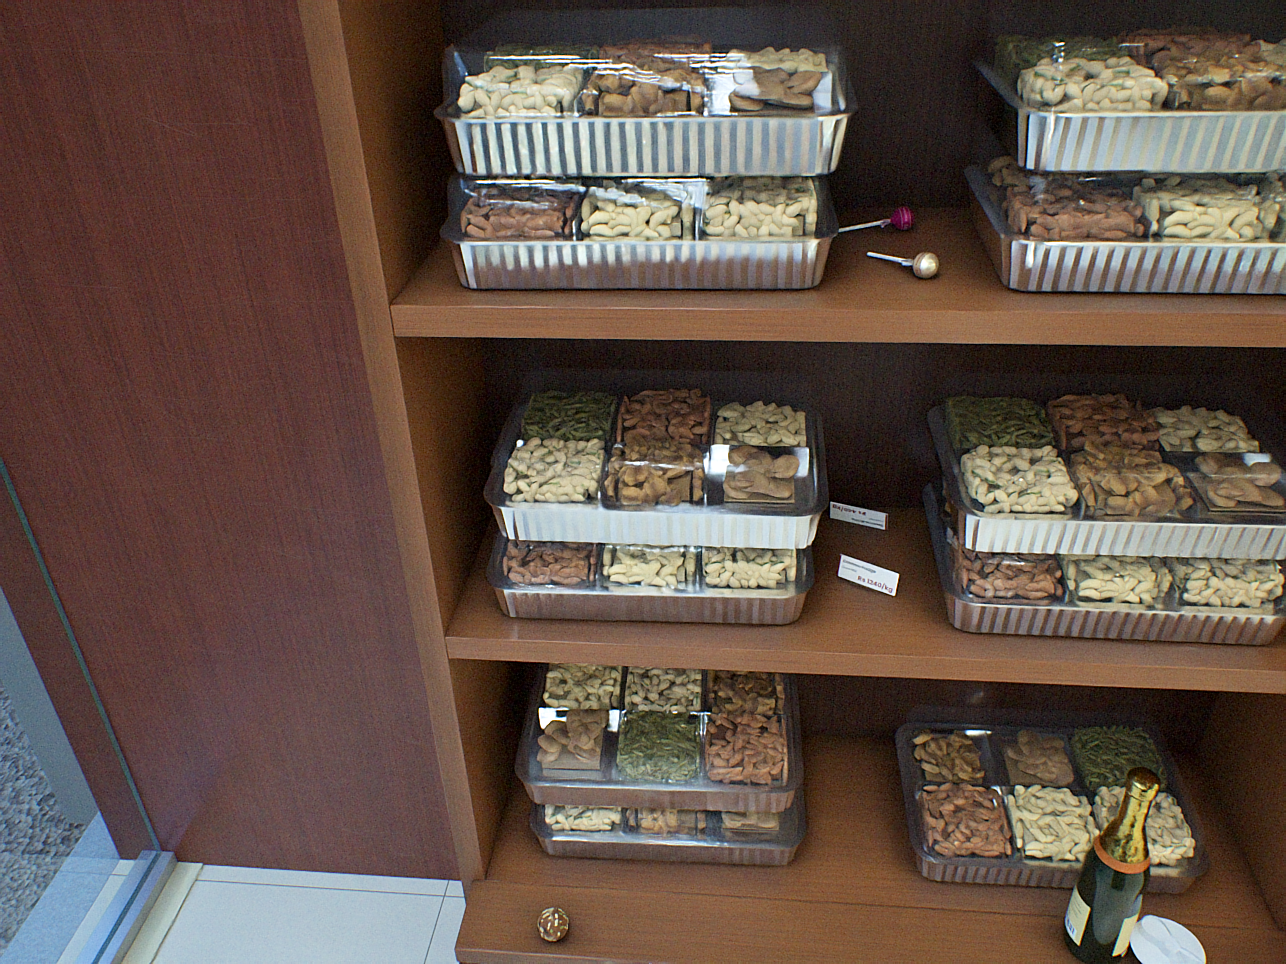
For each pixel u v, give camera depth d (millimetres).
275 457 1569
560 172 1013
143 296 1448
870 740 1729
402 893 2036
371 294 1052
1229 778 1574
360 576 1674
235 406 1528
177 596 1734
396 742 1867
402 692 1801
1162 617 1211
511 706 1671
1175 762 1671
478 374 1415
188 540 1669
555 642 1274
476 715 1451
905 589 1339
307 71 1268
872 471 1471
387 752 1883
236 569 1691
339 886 2054
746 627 1286
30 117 1330
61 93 1310
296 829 2020
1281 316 979
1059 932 1424
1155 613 1211
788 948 1416
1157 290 1019
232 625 1756
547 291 1079
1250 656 1216
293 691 1824
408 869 2052
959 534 1211
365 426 1525
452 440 1299
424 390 1181
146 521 1657
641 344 1402
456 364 1308
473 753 1440
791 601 1259
